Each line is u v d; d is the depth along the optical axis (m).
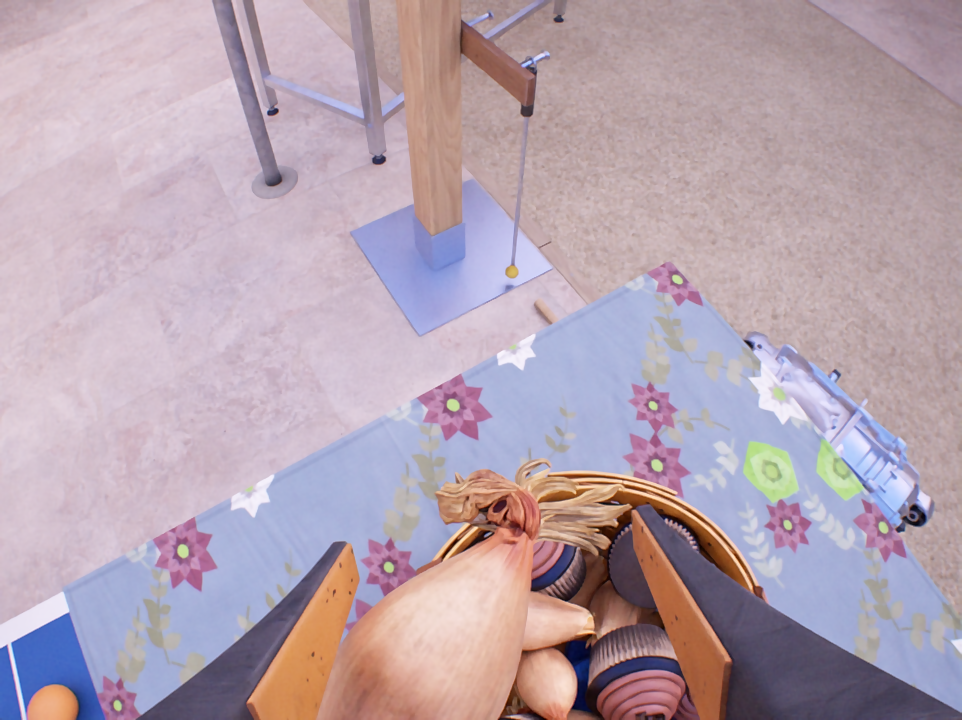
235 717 0.068
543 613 0.350
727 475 0.506
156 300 1.528
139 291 1.545
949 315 1.534
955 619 0.426
